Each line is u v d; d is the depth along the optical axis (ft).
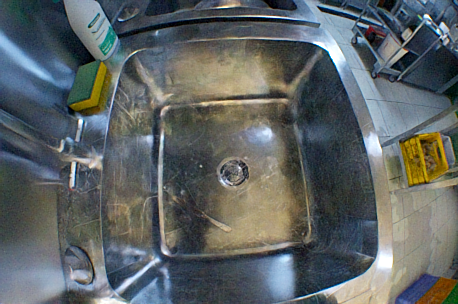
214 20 1.365
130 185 1.205
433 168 2.490
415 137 2.615
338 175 1.231
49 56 0.710
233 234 1.607
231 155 1.852
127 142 1.219
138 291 0.788
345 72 1.099
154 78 1.526
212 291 0.865
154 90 1.675
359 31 4.428
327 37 1.226
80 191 0.838
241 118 1.979
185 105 2.012
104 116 0.987
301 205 1.680
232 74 1.599
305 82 1.619
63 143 0.664
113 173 0.996
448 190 3.242
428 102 4.493
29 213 0.555
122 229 0.991
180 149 1.873
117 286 0.719
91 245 0.743
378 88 4.497
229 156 1.849
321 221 1.476
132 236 1.099
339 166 1.217
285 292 0.753
